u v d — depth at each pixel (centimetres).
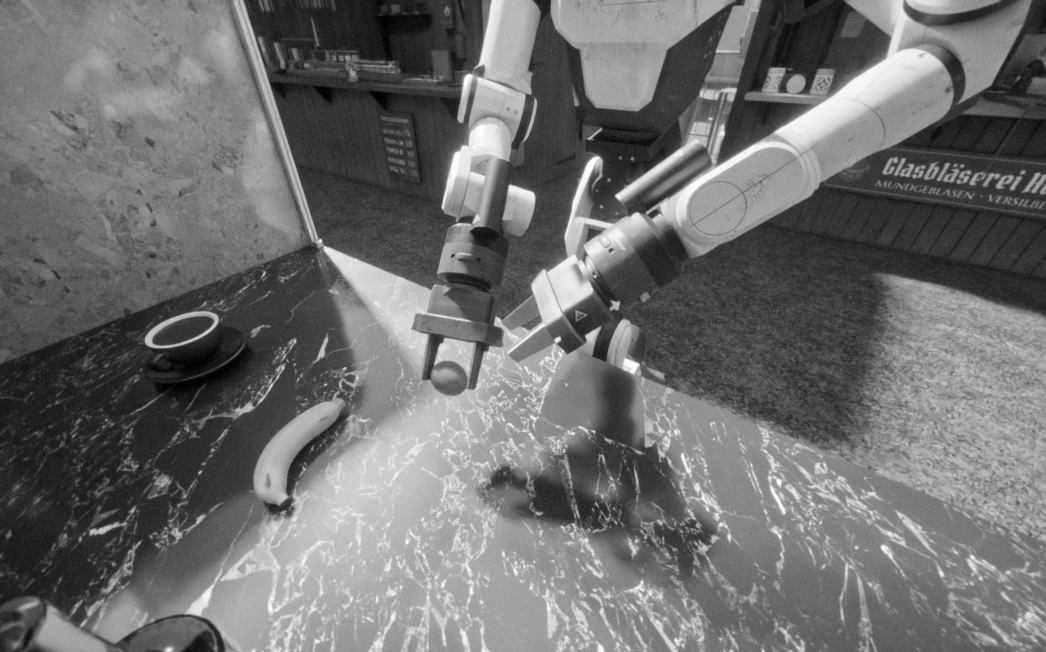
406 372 68.3
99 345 74.2
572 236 84.8
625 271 39.7
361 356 71.7
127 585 41.5
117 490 50.3
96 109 69.7
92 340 75.4
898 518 47.4
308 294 89.3
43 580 41.9
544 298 44.4
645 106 65.6
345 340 75.5
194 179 84.4
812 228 288.3
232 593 40.9
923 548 44.6
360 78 342.1
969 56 32.0
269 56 412.1
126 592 41.0
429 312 50.5
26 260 68.6
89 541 45.1
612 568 42.9
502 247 52.0
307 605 40.0
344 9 515.6
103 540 45.2
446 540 45.3
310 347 73.8
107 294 78.8
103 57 68.4
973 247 245.6
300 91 384.3
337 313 83.0
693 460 54.0
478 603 40.2
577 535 45.7
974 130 223.0
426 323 50.0
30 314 71.0
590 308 41.3
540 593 40.9
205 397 63.4
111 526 46.5
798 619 39.1
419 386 65.5
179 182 82.5
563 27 63.3
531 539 45.4
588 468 52.9
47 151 66.6
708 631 38.3
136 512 47.9
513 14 66.9
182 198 83.7
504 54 67.9
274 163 96.4
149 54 72.9
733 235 36.0
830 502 49.1
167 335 66.0
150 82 74.2
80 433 57.6
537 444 56.1
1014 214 228.1
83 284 75.4
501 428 58.4
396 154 345.2
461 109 66.9
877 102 33.9
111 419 59.7
